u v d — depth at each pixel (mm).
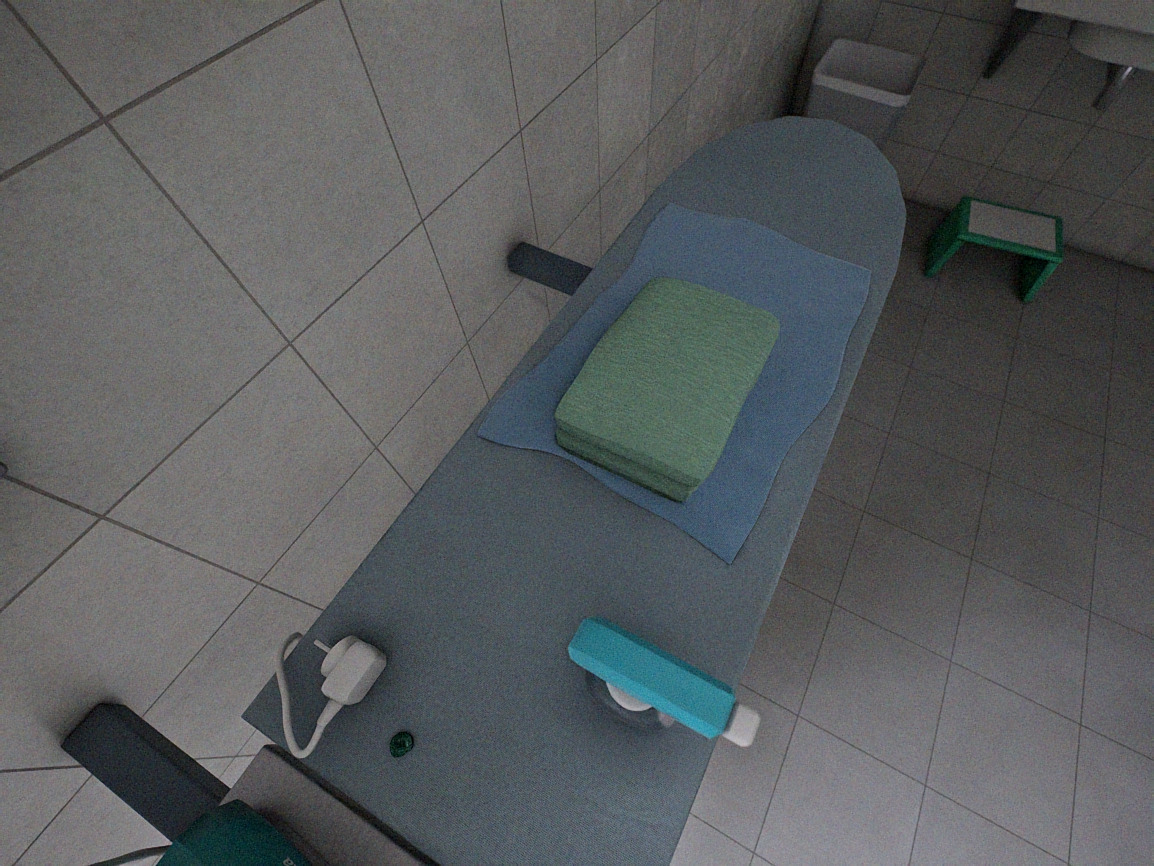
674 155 1161
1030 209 1971
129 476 403
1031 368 1720
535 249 742
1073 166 1809
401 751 406
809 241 696
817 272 666
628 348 542
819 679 1260
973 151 1913
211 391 434
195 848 339
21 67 269
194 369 414
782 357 598
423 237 577
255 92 370
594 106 779
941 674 1265
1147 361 1733
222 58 344
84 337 341
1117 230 1893
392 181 508
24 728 413
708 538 490
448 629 453
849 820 1123
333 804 400
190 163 353
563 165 771
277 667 427
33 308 313
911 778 1160
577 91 723
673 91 1011
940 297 1877
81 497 379
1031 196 1937
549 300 914
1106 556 1408
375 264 532
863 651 1291
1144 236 1869
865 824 1120
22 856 458
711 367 528
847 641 1302
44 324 320
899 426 1611
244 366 451
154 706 518
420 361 664
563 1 619
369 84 444
